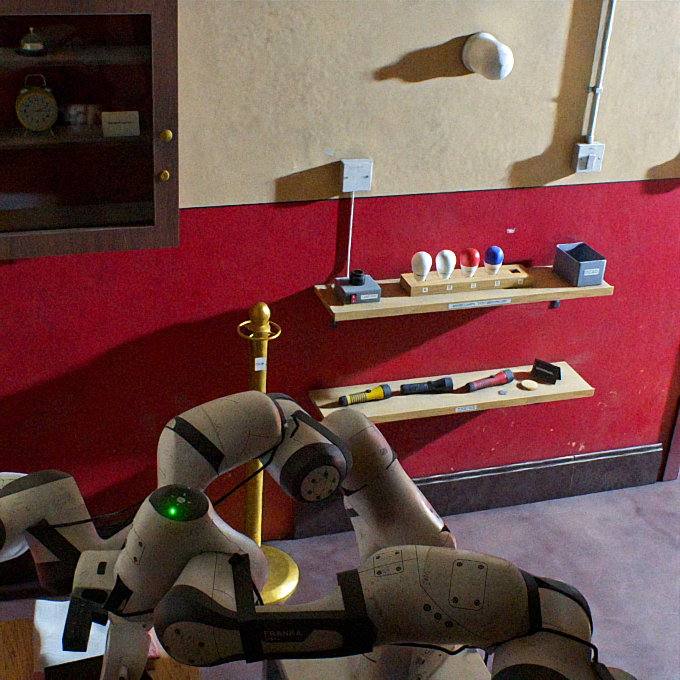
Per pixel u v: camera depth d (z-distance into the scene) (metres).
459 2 3.082
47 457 3.335
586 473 4.036
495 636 1.258
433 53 3.127
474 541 3.803
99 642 2.035
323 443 1.756
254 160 3.108
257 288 3.294
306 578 3.585
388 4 3.022
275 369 3.443
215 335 3.323
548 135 3.364
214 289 3.252
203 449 1.674
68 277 3.095
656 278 3.747
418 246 3.400
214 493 3.586
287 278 3.310
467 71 3.185
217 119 3.021
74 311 3.147
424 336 3.560
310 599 3.498
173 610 1.283
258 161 3.113
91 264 3.099
